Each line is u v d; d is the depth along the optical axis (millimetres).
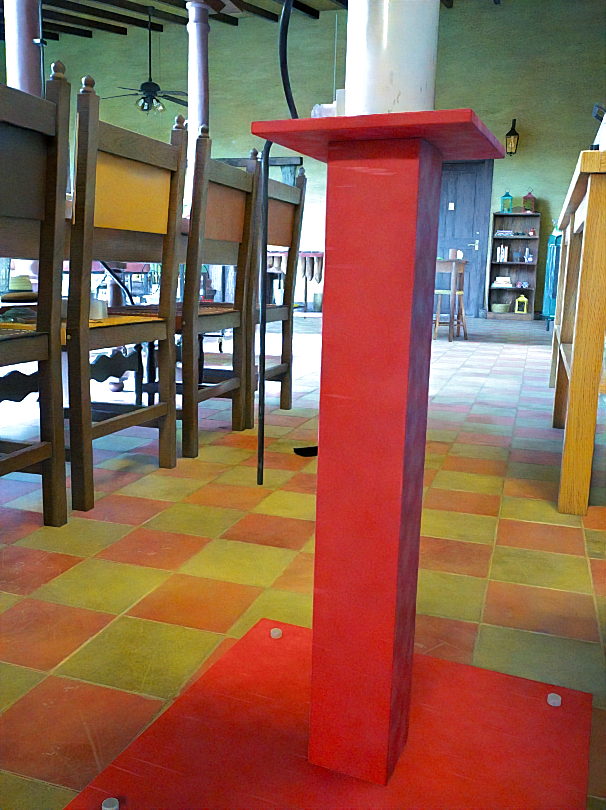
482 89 9802
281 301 8633
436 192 800
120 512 1813
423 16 725
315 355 5248
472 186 10388
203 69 6446
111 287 3436
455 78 9885
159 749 908
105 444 2494
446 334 7356
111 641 1191
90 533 1666
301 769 878
